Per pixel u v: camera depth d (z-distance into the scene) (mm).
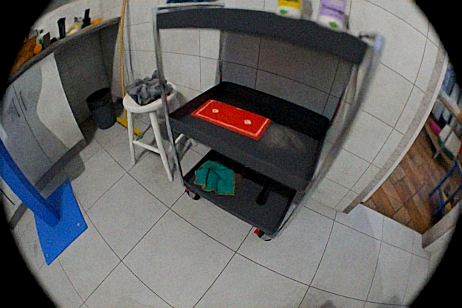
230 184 841
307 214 885
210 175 853
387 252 647
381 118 496
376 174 635
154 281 596
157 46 402
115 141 1203
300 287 604
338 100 532
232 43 661
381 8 262
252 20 246
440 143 1211
